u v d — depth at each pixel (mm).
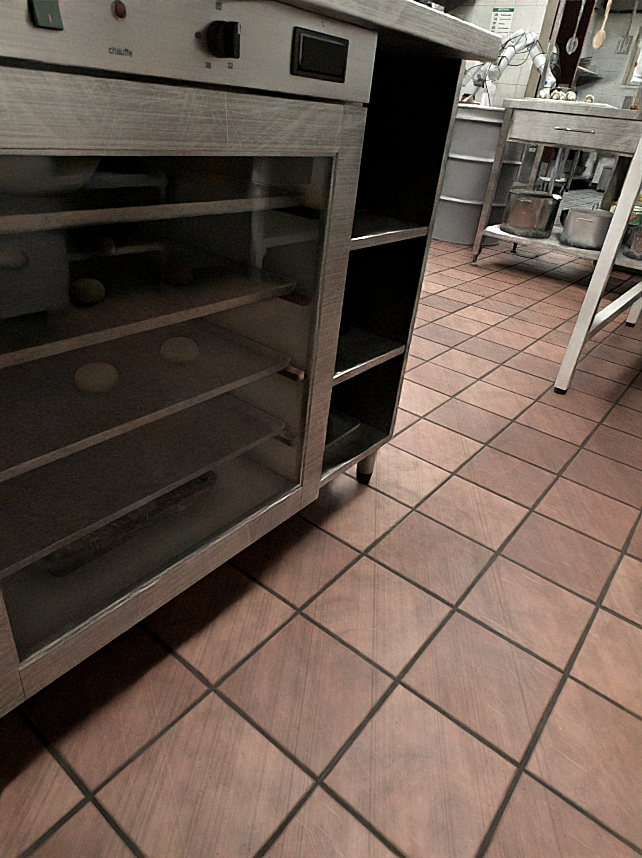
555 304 2923
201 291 843
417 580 1094
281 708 837
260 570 1076
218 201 698
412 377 1934
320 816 715
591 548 1232
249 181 881
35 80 432
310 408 936
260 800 724
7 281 796
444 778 771
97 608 739
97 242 941
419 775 771
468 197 3914
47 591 786
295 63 621
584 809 755
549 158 6902
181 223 1017
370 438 1273
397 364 1213
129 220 617
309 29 623
